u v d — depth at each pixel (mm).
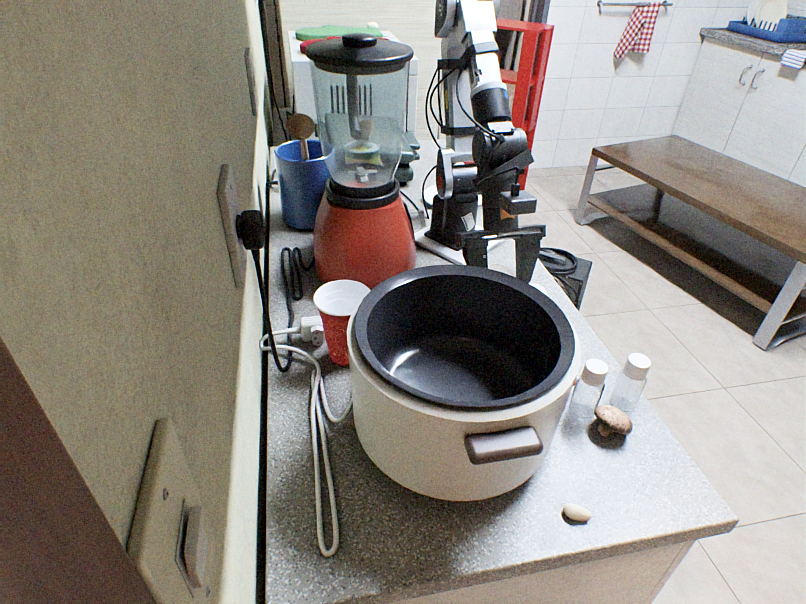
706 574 1363
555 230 2876
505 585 578
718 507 577
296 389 703
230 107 703
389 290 609
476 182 802
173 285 317
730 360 2045
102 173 220
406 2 1853
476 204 974
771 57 2819
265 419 752
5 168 147
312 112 1476
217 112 576
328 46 725
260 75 1533
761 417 1810
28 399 126
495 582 568
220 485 396
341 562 516
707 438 1728
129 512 213
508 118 795
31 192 160
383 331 630
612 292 2404
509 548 533
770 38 2941
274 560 516
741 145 3064
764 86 2878
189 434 320
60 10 194
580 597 646
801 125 2690
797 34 2886
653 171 2458
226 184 528
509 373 655
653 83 3400
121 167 245
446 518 557
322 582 500
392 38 1690
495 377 650
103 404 198
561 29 3075
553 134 3472
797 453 1689
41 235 164
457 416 459
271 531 540
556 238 2803
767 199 2237
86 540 148
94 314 198
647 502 580
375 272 856
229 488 430
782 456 1677
